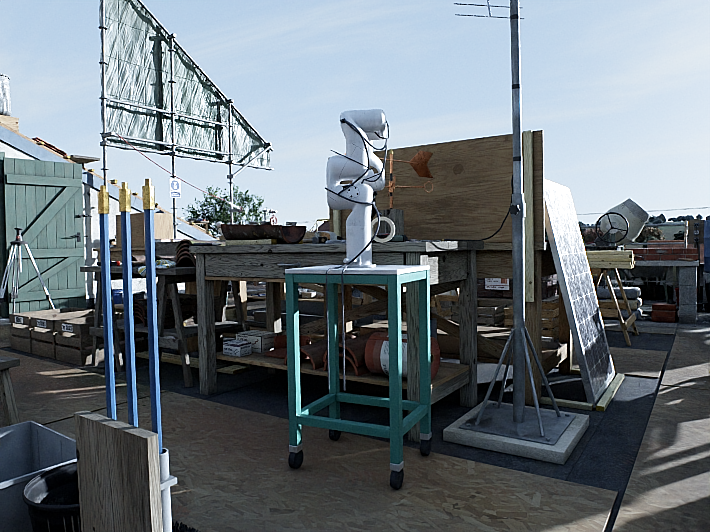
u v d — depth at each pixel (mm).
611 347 4042
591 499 1664
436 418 2525
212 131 9073
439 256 2395
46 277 6656
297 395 1943
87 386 3151
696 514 1540
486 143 2766
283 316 3979
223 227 2859
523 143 2632
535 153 2625
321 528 1534
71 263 6907
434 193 2946
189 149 8686
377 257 2309
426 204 2976
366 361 2465
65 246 6848
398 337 1753
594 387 2672
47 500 1351
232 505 1678
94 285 7348
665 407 2558
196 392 3040
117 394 2975
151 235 1001
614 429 2310
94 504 1060
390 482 1761
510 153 2696
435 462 1991
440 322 2946
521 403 2271
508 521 1549
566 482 1791
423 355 2039
